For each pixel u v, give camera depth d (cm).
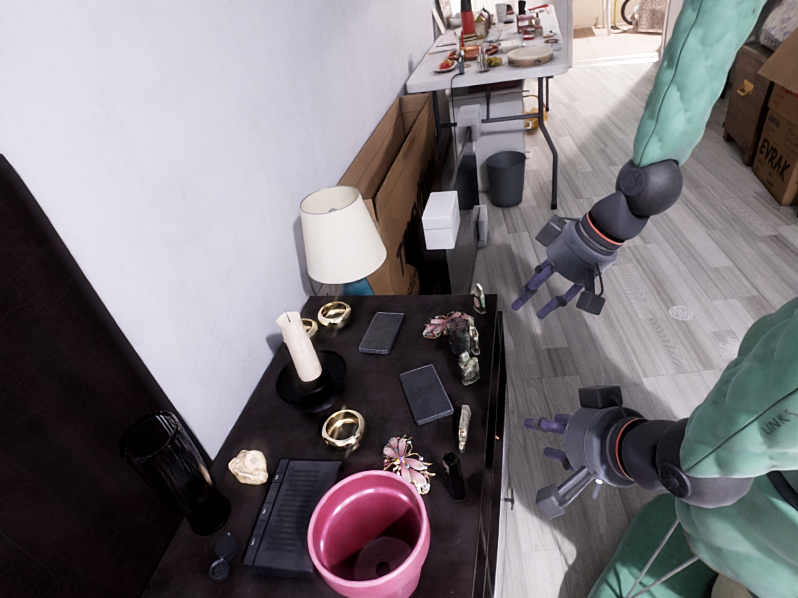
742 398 31.7
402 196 168.7
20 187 56.7
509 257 228.7
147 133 79.0
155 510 76.1
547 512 50.3
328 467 74.0
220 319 97.5
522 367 172.4
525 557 121.7
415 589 60.9
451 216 139.4
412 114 223.9
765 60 234.2
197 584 65.9
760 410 30.8
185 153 88.0
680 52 51.5
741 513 52.4
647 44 493.7
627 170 57.8
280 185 120.9
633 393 155.4
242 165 105.4
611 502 128.8
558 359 172.5
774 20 240.1
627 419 49.1
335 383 88.1
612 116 347.0
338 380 88.4
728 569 59.2
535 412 156.3
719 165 263.8
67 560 61.5
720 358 159.7
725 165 262.6
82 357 64.6
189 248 89.0
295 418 87.3
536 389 163.5
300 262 130.5
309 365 84.8
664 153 55.1
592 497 130.9
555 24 279.6
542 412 155.8
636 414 51.5
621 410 50.7
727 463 34.5
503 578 114.9
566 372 167.2
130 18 74.9
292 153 127.2
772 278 185.2
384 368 93.2
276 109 119.5
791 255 193.9
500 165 271.9
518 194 264.0
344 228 102.6
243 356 105.0
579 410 55.0
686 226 223.2
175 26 84.8
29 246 57.6
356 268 106.8
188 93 88.6
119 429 70.1
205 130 93.5
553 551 121.6
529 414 156.0
